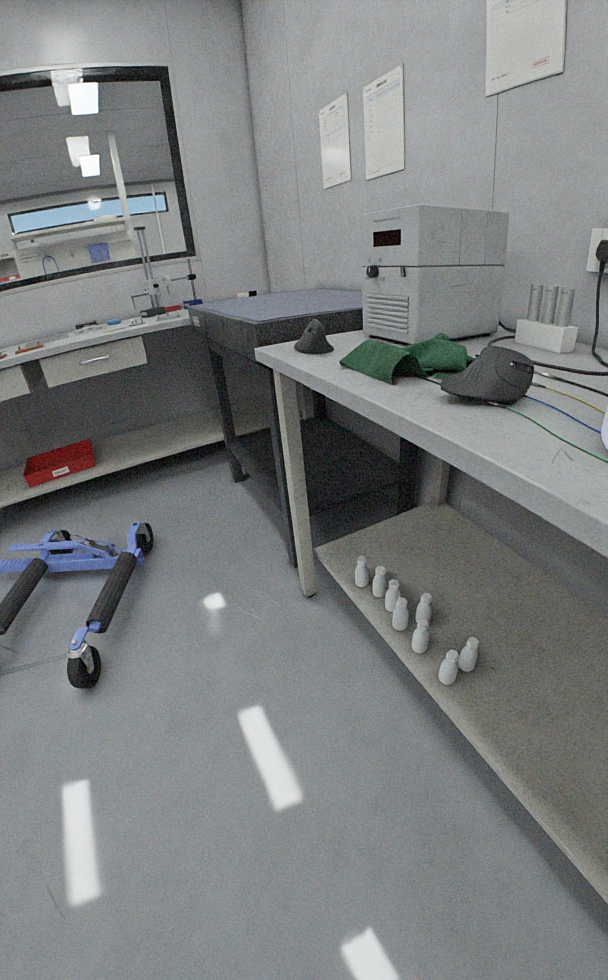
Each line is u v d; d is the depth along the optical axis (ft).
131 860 2.226
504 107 2.390
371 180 3.963
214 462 7.182
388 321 2.653
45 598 4.441
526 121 2.306
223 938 1.867
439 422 1.472
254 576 4.595
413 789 2.567
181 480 6.702
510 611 3.183
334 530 5.228
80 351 4.889
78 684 3.203
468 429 1.404
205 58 4.985
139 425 7.549
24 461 6.746
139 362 5.341
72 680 3.182
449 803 2.456
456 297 2.484
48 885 2.051
